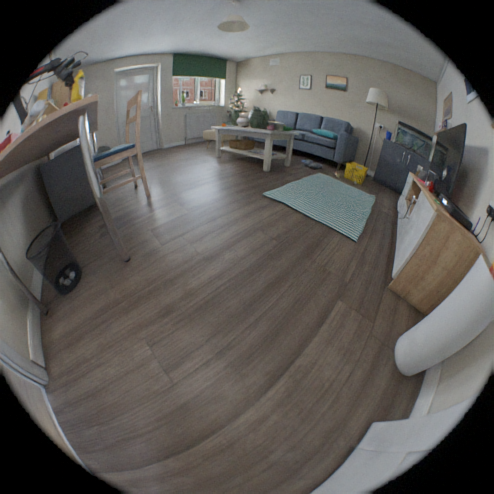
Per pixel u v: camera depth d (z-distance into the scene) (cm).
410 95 100.1
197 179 150.2
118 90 170.4
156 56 154.5
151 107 245.0
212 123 347.4
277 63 220.2
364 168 191.8
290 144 177.4
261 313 57.2
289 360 44.5
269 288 65.5
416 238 49.0
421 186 60.8
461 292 18.7
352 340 47.8
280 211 109.9
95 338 40.7
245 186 138.8
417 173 91.5
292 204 116.1
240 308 58.5
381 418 22.2
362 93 163.9
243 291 63.9
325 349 46.5
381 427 16.9
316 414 30.0
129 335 45.5
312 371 41.2
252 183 144.8
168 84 221.6
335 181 170.5
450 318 20.0
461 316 15.8
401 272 56.7
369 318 53.7
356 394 32.6
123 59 114.5
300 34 106.4
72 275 52.7
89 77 93.0
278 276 70.1
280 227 96.3
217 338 49.6
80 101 20.1
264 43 159.0
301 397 35.0
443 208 37.9
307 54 170.2
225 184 140.9
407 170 157.3
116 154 85.8
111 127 200.9
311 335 50.8
